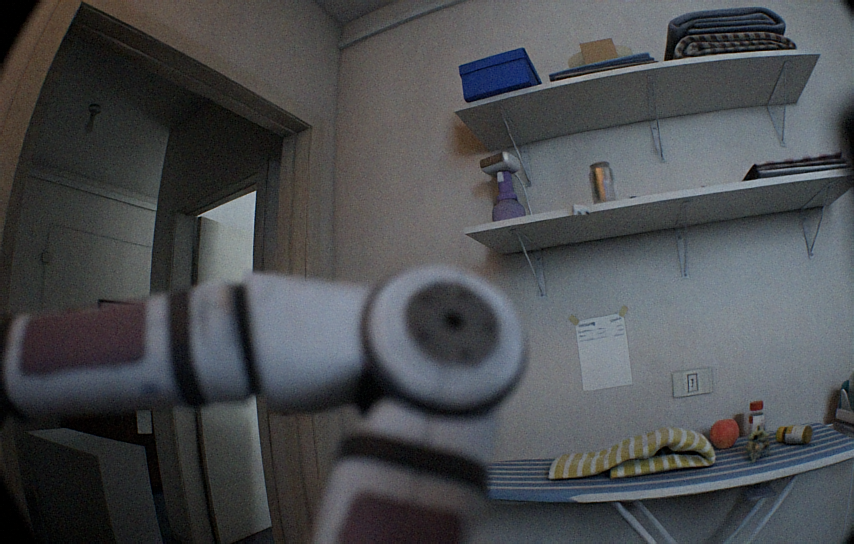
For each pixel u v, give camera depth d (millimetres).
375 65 1722
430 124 1550
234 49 1228
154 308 213
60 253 2579
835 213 896
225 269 2558
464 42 1543
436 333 232
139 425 2838
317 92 1658
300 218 1538
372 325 232
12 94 526
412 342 224
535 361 1270
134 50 914
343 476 191
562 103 1127
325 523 176
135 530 1379
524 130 1286
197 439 2152
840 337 851
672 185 1155
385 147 1622
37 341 168
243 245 2748
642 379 1124
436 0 1643
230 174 2036
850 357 823
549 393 1236
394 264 1528
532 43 1416
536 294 1298
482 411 224
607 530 1081
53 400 165
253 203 3116
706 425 1016
